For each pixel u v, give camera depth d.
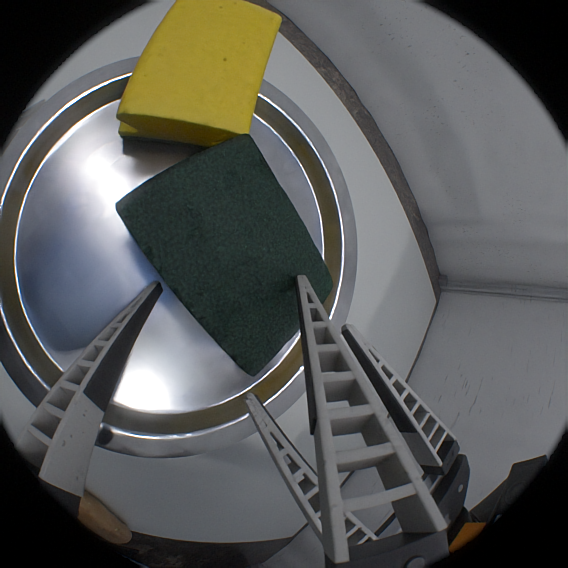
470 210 0.421
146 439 0.097
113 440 0.085
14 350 0.052
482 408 0.357
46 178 0.067
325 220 0.180
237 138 0.089
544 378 0.259
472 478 0.250
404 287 0.486
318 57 0.307
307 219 0.174
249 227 0.097
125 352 0.074
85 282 0.090
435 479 0.082
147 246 0.073
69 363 0.083
